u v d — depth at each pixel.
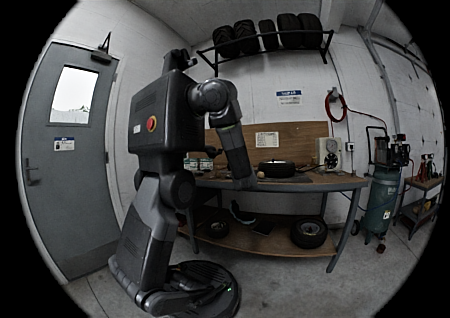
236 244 0.871
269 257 0.925
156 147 0.304
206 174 1.027
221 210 1.518
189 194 0.371
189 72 1.768
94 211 0.575
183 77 0.309
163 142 0.290
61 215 0.256
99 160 0.691
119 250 0.234
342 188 0.517
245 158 0.415
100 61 0.525
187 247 1.091
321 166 0.812
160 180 0.326
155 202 0.310
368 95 0.839
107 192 0.736
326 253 0.567
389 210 0.463
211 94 0.302
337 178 0.611
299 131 1.226
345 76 0.947
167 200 0.314
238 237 0.965
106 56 0.539
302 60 1.143
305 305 0.325
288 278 0.629
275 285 0.588
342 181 0.538
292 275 0.649
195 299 0.261
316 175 0.759
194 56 1.727
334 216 1.092
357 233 0.756
